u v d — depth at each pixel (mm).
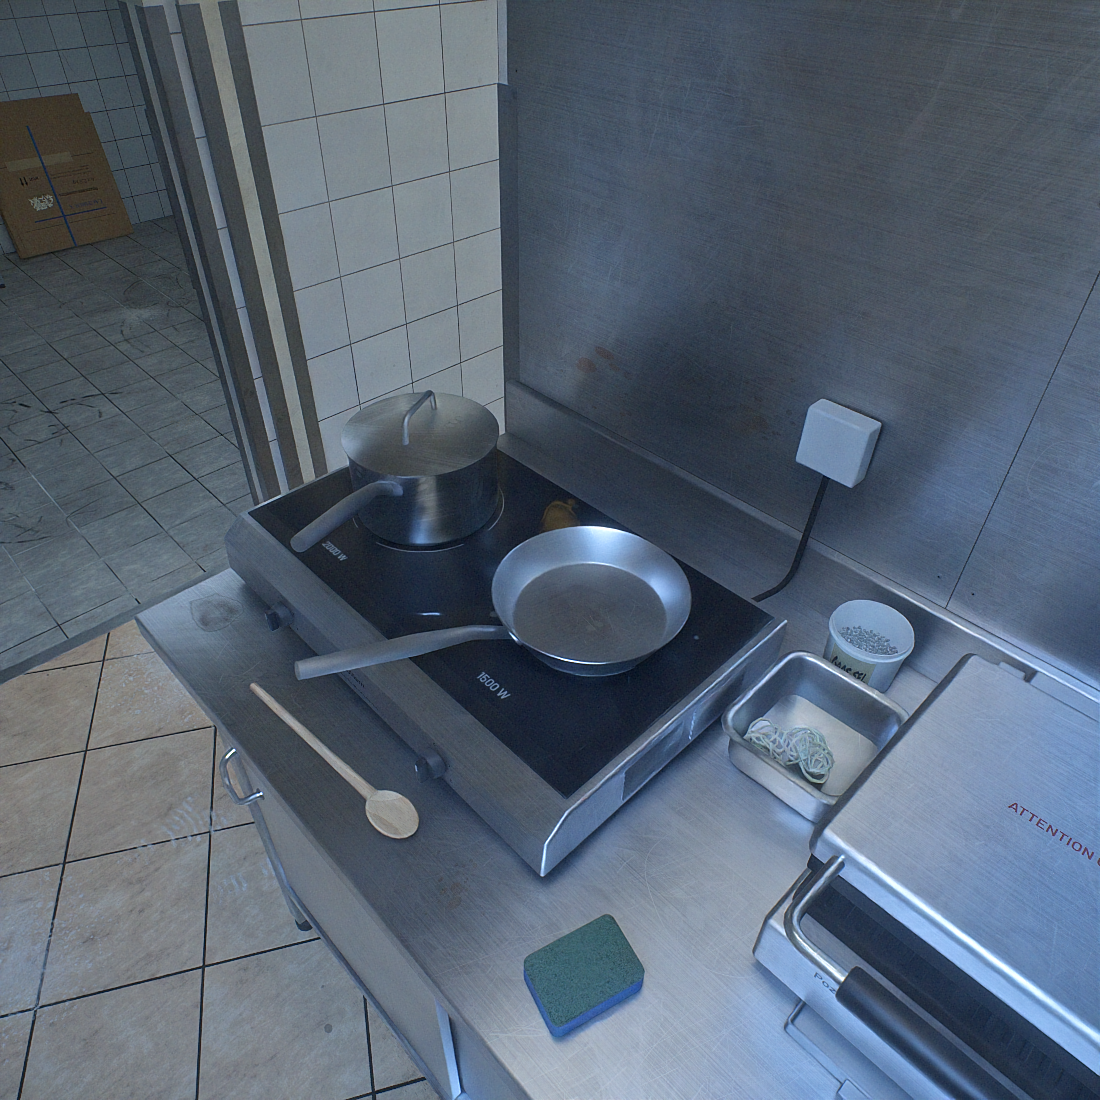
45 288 4112
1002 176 745
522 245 1248
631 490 1294
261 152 1924
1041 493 847
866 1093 671
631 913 803
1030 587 902
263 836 1443
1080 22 658
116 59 4387
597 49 996
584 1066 701
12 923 1683
